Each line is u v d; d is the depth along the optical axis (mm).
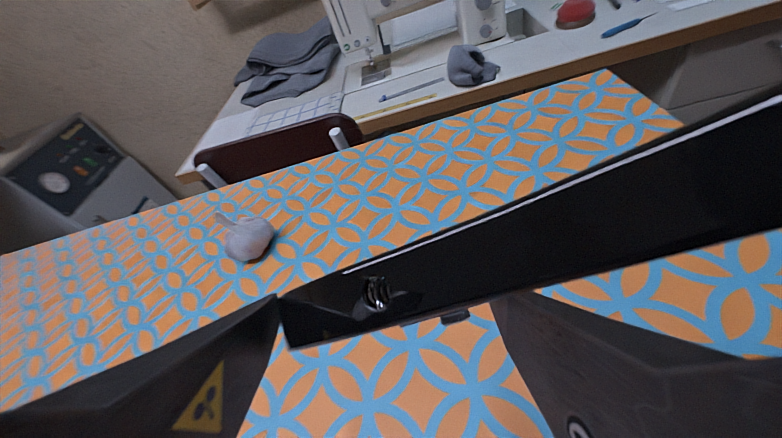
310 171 497
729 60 596
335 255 363
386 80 760
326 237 387
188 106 1321
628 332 59
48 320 445
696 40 554
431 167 416
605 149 347
